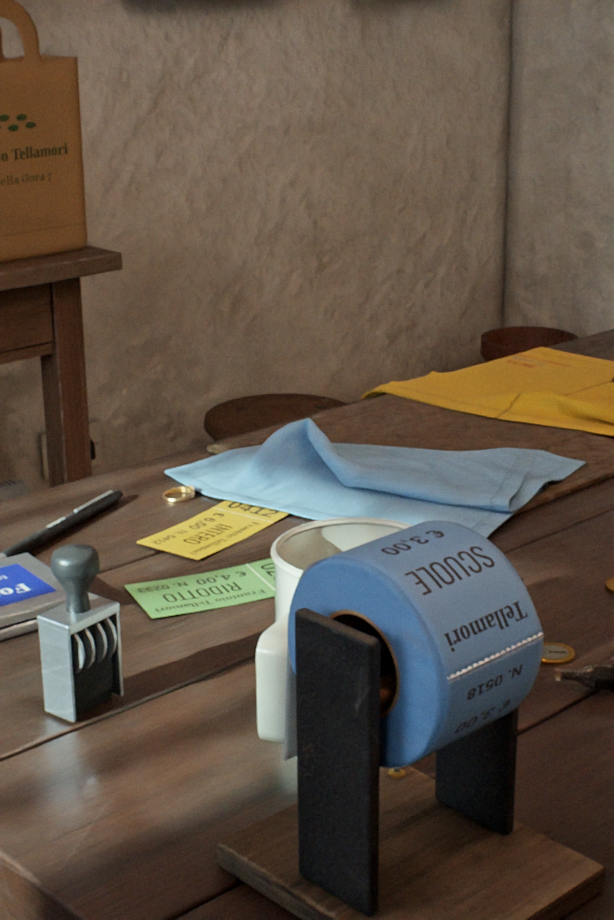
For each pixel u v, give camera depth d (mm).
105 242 2732
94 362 2777
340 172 3098
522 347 3399
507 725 582
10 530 960
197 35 2766
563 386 1254
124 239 2759
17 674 766
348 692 526
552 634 803
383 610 523
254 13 2847
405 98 3178
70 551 702
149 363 2867
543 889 563
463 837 598
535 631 541
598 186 3279
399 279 3294
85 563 698
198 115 2811
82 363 2239
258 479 1032
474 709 529
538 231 3431
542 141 3365
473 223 3421
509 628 533
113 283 2765
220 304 2957
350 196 3133
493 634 527
